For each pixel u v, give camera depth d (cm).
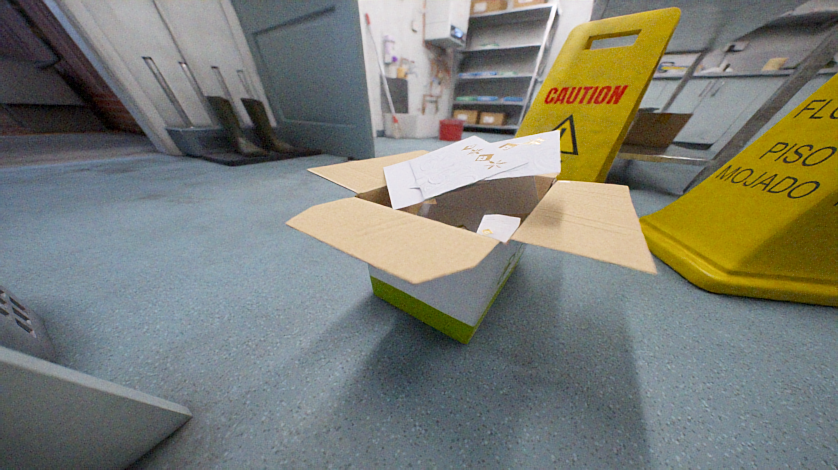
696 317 36.5
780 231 36.9
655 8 92.6
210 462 19.9
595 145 57.3
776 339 33.2
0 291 28.0
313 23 107.2
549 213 22.1
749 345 32.2
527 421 23.3
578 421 23.4
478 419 23.3
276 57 135.0
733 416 24.3
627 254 15.0
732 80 215.6
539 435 22.3
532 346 30.9
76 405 15.3
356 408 23.8
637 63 50.0
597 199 25.8
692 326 34.9
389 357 28.9
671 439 22.4
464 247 16.1
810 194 34.6
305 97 139.6
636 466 20.5
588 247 16.0
